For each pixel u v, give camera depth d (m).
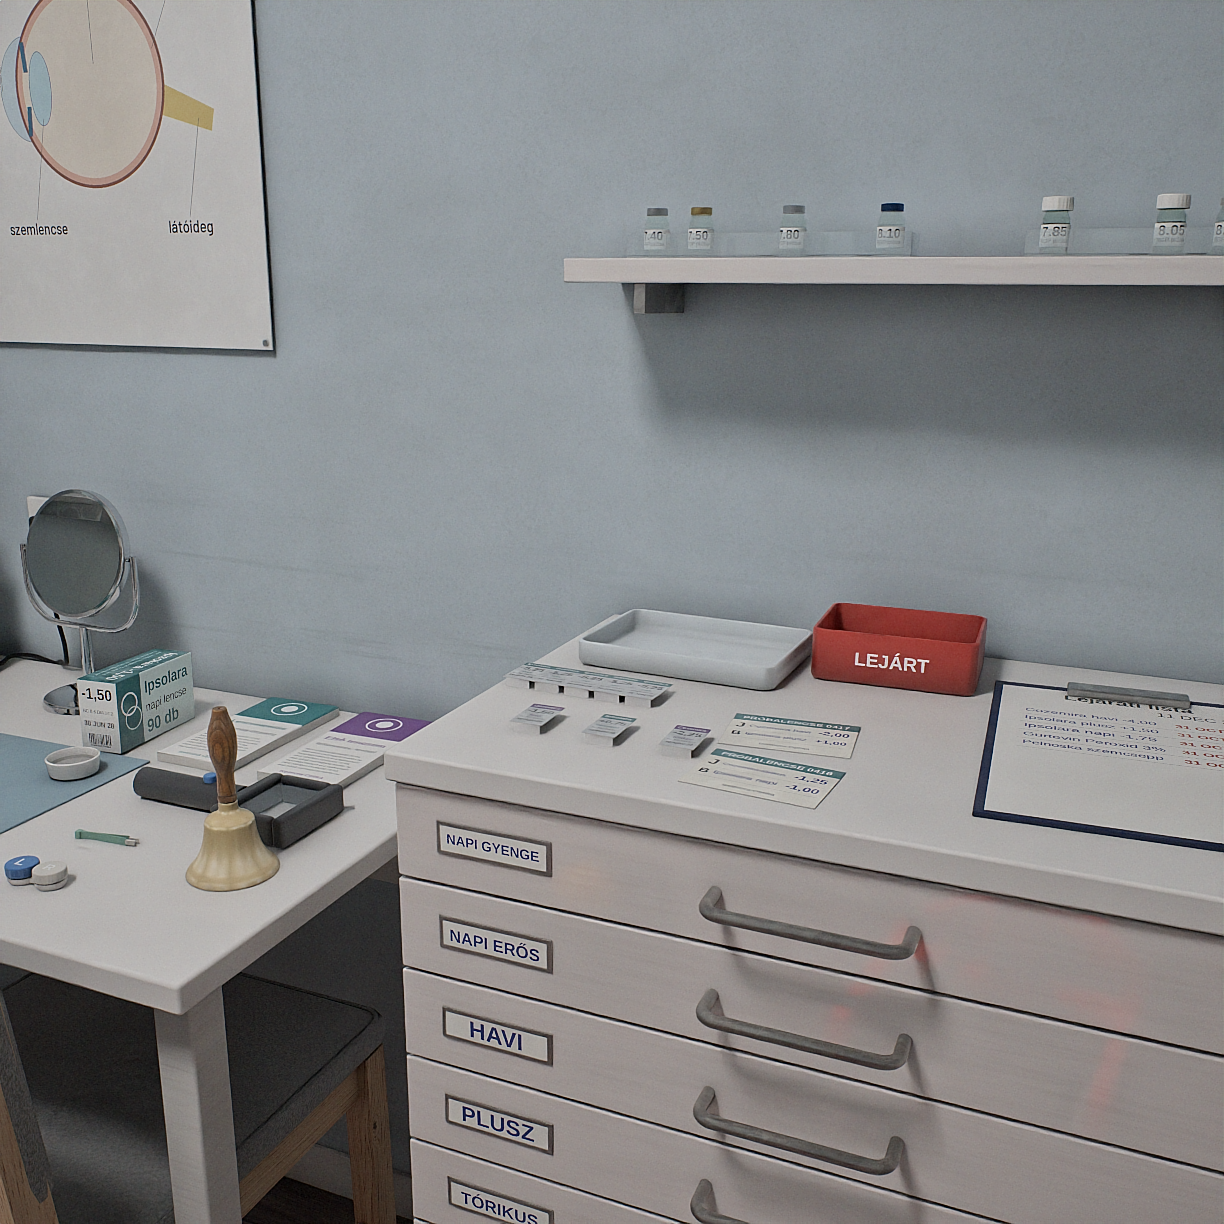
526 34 1.234
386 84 1.308
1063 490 1.135
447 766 0.913
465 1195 1.015
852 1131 0.856
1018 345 1.121
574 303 1.282
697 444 1.266
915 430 1.175
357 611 1.488
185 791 1.220
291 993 1.383
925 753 0.939
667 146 1.205
